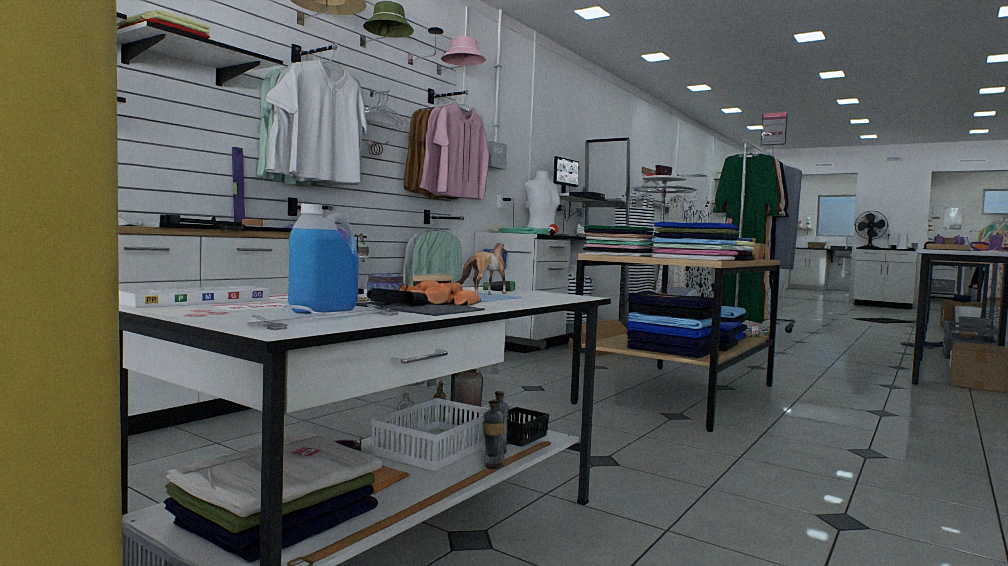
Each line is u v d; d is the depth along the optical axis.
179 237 2.464
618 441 2.592
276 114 3.041
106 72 0.294
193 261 2.517
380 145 3.862
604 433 2.694
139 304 1.269
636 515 1.890
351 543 1.234
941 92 6.631
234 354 1.055
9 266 0.246
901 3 4.327
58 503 0.272
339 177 3.253
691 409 3.147
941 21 4.625
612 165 6.596
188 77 2.865
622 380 3.752
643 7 4.612
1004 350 3.931
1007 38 4.916
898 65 5.752
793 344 5.461
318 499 1.264
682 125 8.241
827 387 3.781
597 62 6.074
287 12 3.266
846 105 7.408
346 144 3.259
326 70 3.169
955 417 3.187
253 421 2.660
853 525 1.876
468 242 4.675
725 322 3.265
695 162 8.758
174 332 1.163
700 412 3.097
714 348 2.752
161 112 2.776
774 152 10.869
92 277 0.289
